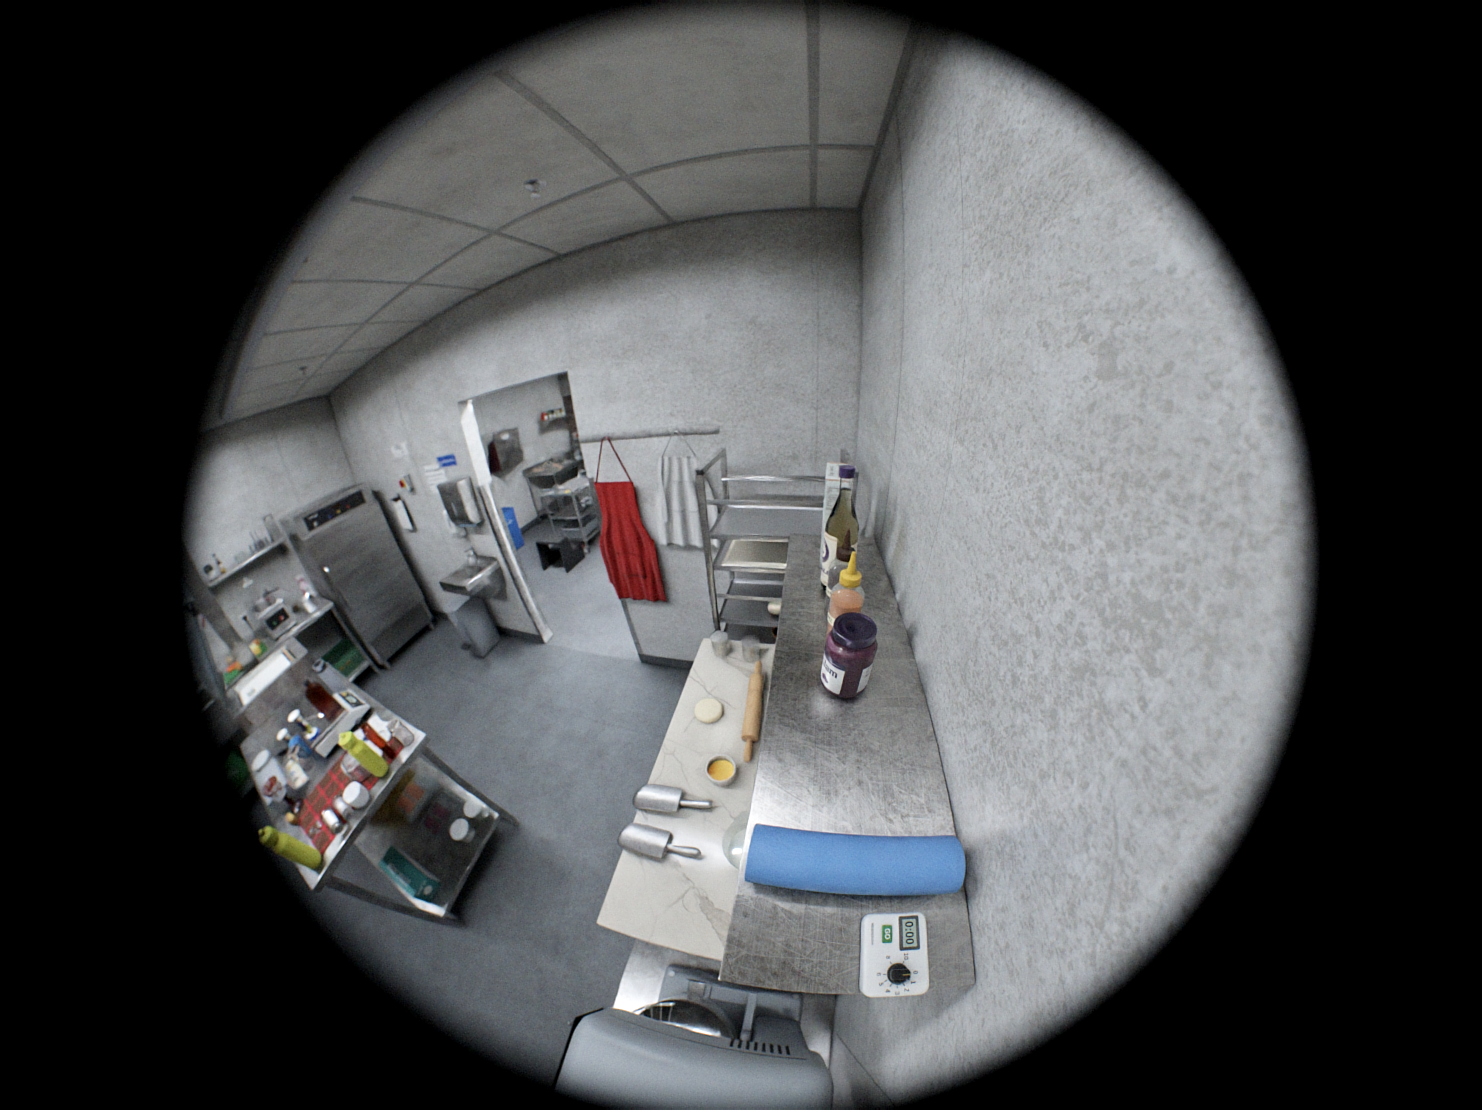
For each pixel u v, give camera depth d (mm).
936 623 507
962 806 316
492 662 2403
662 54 230
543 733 1868
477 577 2025
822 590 801
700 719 1044
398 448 1838
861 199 822
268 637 1177
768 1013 451
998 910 182
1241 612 67
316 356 917
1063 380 202
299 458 1502
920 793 366
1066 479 216
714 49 231
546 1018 521
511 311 1281
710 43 216
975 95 148
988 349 319
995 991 124
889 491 862
